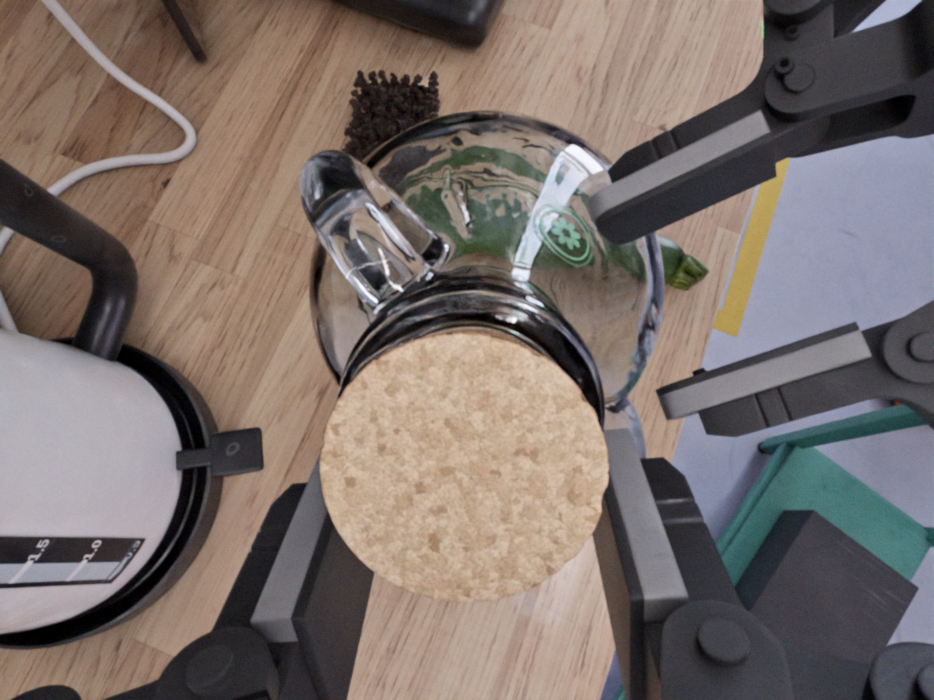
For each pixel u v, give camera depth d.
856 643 0.992
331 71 0.468
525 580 0.078
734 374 0.117
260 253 0.429
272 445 0.395
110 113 0.456
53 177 0.442
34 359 0.278
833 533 1.035
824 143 0.129
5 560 0.249
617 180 0.134
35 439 0.253
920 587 1.253
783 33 0.121
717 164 0.121
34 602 0.285
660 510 0.089
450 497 0.076
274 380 0.406
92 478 0.284
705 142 0.122
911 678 0.059
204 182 0.443
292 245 0.431
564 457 0.074
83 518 0.282
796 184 1.486
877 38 0.109
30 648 0.342
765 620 0.998
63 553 0.277
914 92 0.110
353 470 0.076
